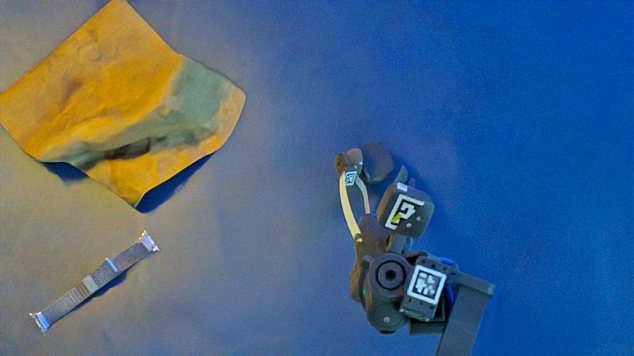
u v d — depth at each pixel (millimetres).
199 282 1500
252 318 1491
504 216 1517
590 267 1503
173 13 1578
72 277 1503
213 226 1516
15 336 1488
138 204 1522
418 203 1293
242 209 1520
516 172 1529
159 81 1528
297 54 1564
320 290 1497
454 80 1556
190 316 1492
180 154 1524
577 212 1518
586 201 1521
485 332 1487
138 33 1563
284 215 1518
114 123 1472
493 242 1510
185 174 1530
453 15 1576
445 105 1549
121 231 1515
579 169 1531
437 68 1560
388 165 1486
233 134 1541
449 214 1518
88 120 1494
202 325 1489
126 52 1562
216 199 1523
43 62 1554
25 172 1533
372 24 1574
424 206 1295
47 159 1474
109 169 1513
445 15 1576
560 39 1568
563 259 1505
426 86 1555
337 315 1491
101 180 1518
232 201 1522
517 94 1552
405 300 1164
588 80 1556
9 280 1503
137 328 1489
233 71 1559
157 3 1582
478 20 1574
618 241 1510
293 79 1556
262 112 1547
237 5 1580
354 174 1451
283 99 1551
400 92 1553
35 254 1510
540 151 1536
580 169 1531
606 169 1531
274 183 1527
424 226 1304
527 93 1552
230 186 1526
